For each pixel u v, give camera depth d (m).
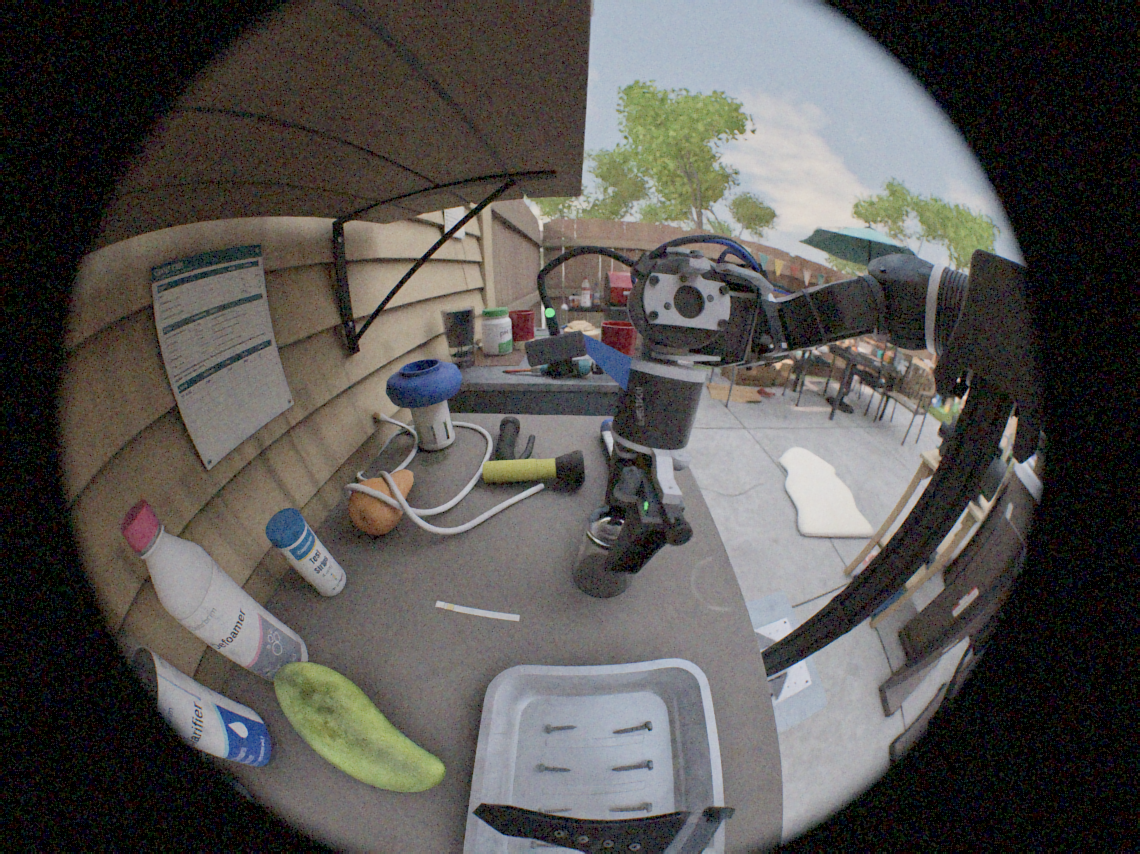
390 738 0.074
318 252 0.270
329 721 0.062
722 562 0.239
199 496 0.120
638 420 0.168
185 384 0.109
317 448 0.318
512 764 0.085
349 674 0.128
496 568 0.255
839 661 0.398
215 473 0.146
